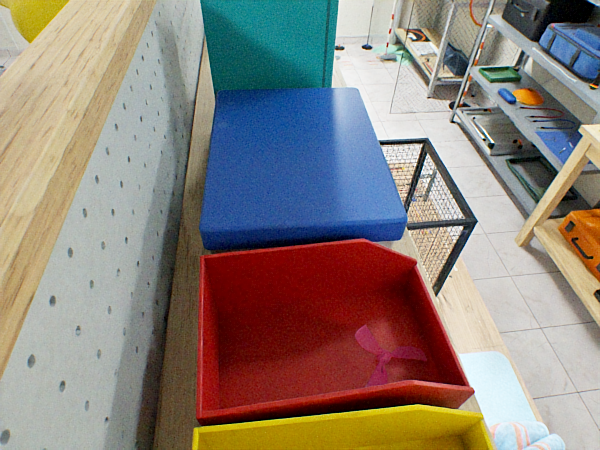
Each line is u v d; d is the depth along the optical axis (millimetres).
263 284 289
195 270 340
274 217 278
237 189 297
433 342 279
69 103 170
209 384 224
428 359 284
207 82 576
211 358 243
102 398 186
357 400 206
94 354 182
